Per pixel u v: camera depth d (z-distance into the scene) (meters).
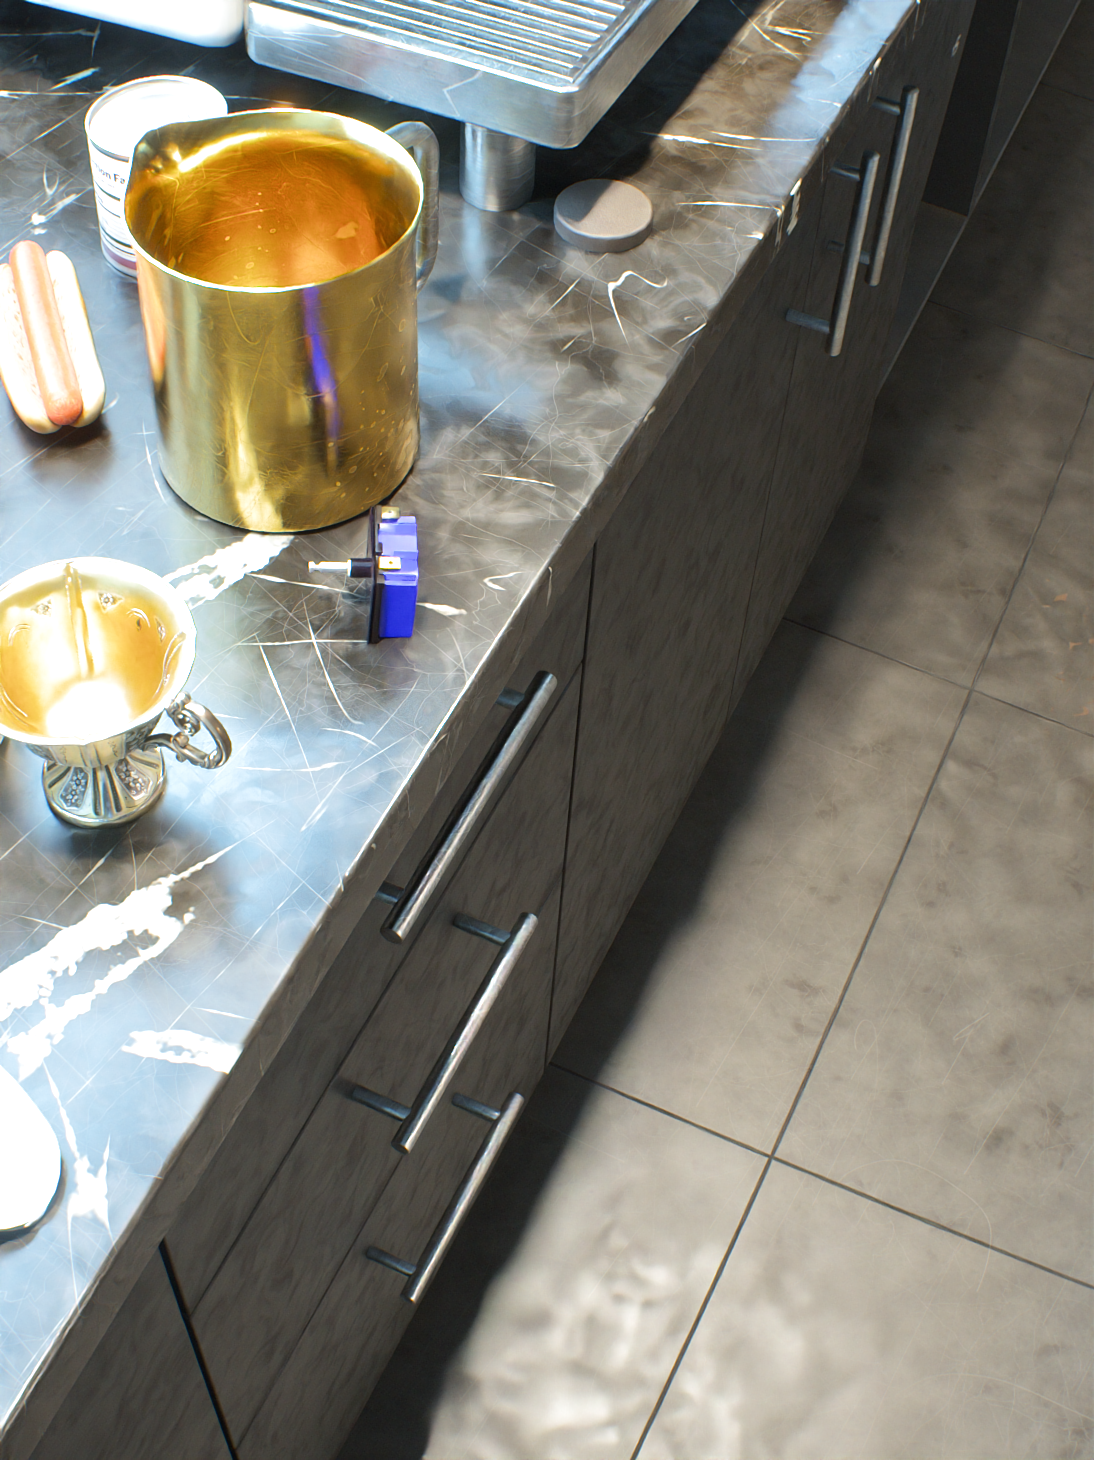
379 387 0.854
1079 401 2.353
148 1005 0.744
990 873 1.914
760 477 1.553
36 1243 0.680
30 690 0.776
